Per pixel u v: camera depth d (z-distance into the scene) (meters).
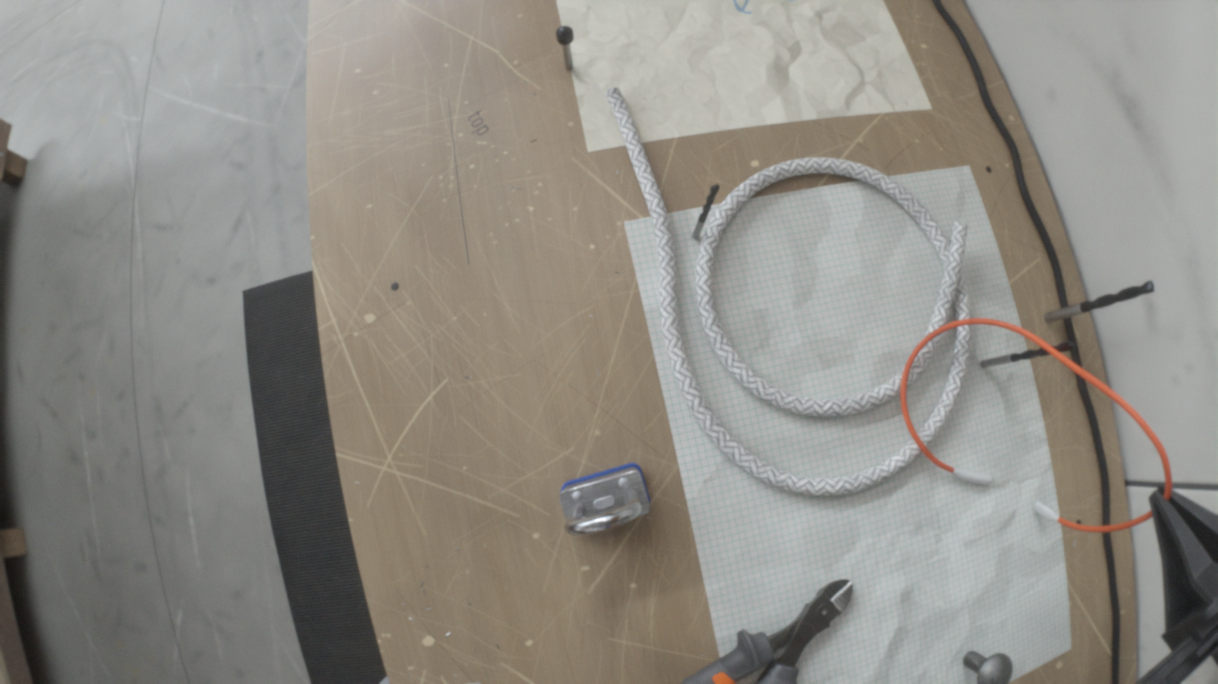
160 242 1.337
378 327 0.387
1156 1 0.247
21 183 1.382
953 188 0.407
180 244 1.336
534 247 0.397
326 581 1.198
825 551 0.363
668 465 0.373
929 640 0.351
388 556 0.362
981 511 0.367
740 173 0.407
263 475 1.236
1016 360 0.341
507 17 0.430
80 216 1.355
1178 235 0.292
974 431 0.376
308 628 1.177
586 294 0.392
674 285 0.382
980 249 0.399
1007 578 0.358
